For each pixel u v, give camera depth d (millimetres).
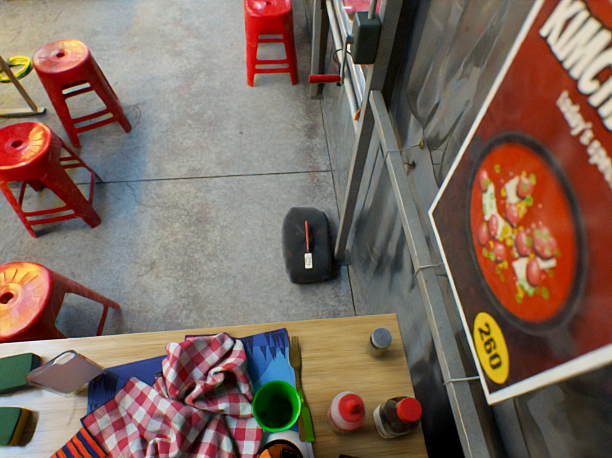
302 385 797
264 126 2421
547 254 305
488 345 403
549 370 311
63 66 1968
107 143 2310
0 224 1989
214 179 2184
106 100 2169
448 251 485
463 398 646
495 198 373
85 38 2873
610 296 249
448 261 486
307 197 2132
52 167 1697
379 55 979
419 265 779
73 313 1748
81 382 769
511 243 352
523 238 334
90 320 1733
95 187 2132
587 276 267
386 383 803
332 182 2194
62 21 2985
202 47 2847
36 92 2539
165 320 1742
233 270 1883
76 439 726
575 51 265
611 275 247
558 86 283
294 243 1852
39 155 1641
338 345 843
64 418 753
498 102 358
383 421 678
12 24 2949
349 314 1779
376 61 993
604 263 252
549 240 302
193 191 2135
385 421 665
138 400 757
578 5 259
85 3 3130
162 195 2115
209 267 1889
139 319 1741
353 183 1410
